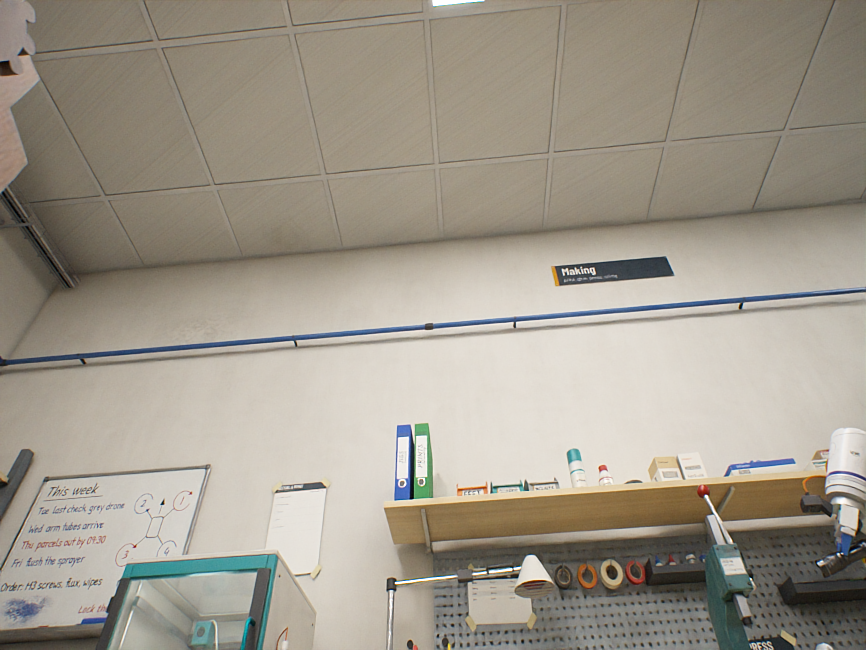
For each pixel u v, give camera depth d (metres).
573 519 1.650
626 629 1.521
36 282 2.662
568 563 1.651
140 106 2.255
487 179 2.538
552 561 1.658
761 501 1.608
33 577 1.777
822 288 2.336
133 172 2.458
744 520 1.718
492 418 2.045
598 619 1.543
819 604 1.521
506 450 1.951
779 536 1.651
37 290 2.665
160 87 2.205
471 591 1.620
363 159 2.449
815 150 2.488
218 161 2.433
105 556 1.804
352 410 2.123
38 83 2.176
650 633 1.509
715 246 2.568
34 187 2.494
